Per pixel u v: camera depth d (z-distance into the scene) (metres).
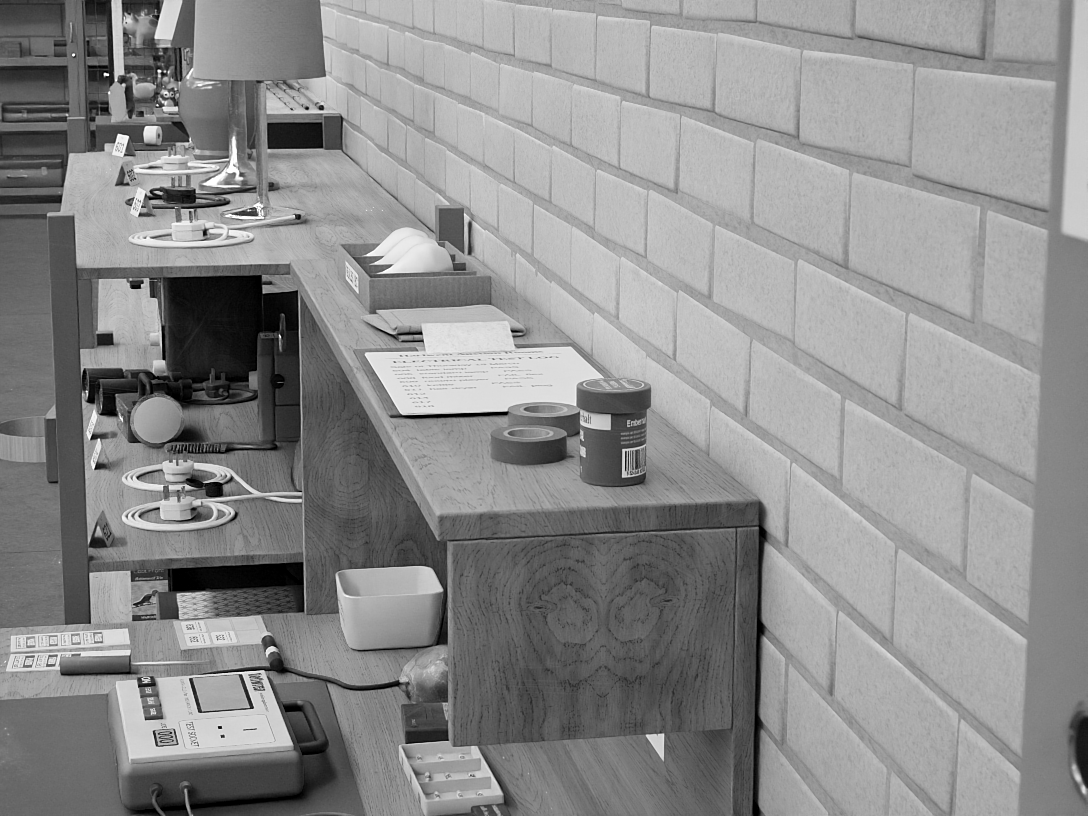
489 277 2.504
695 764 1.818
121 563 3.001
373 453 2.964
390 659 2.810
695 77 1.829
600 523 1.647
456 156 3.129
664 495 1.676
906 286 1.359
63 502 2.968
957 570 1.299
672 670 1.682
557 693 1.668
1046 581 0.457
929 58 1.313
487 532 1.631
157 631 2.921
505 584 1.642
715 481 1.720
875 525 1.438
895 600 1.396
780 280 1.620
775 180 1.619
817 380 1.546
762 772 1.709
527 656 1.657
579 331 2.327
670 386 1.950
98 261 2.968
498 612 1.646
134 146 9.630
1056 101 0.444
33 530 6.866
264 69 3.257
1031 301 1.176
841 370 1.486
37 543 6.719
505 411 1.953
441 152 3.255
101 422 3.855
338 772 2.420
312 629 2.931
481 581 1.638
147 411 3.648
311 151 4.523
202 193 3.722
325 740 2.401
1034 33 1.159
